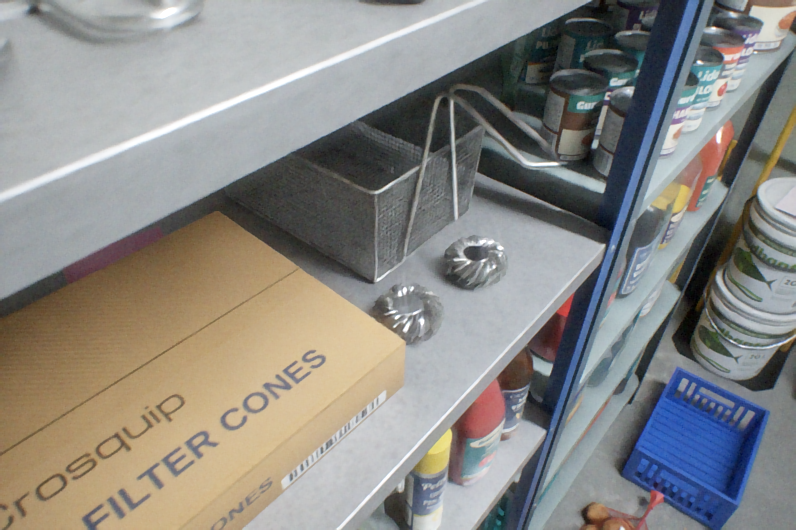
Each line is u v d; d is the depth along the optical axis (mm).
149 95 200
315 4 275
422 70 272
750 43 970
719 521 1720
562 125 800
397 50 252
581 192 783
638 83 626
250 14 263
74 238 175
